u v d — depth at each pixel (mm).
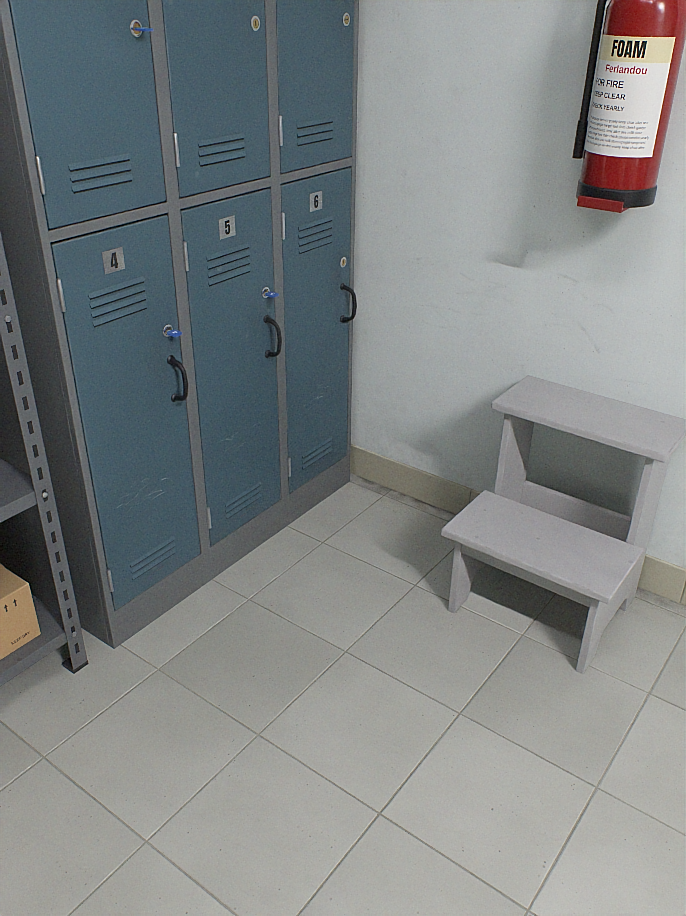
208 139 1604
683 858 1423
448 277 2044
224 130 1631
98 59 1357
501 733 1657
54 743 1626
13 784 1543
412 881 1383
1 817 1482
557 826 1475
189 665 1815
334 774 1568
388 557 2163
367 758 1601
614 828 1472
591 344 1884
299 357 2077
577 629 1927
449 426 2234
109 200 1462
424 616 1962
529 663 1829
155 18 1420
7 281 1361
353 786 1545
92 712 1696
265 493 2146
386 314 2210
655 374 1820
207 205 1658
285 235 1883
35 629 1708
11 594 1627
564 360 1942
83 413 1568
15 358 1420
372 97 1969
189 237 1645
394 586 2059
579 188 1608
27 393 1463
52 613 1783
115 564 1771
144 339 1634
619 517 1948
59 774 1563
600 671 1811
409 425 2320
